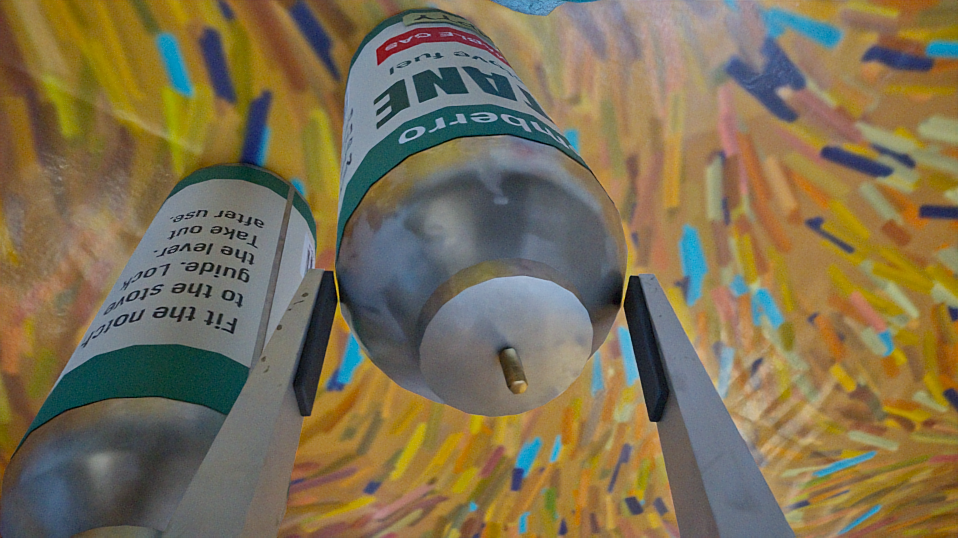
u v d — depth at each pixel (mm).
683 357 123
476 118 145
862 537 518
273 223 254
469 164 129
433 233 126
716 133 317
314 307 135
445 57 193
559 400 393
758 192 338
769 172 332
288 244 252
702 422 111
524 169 130
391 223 129
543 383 133
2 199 282
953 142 340
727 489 101
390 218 129
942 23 305
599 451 422
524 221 126
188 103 273
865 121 325
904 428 455
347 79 265
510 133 137
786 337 394
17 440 348
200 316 189
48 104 265
